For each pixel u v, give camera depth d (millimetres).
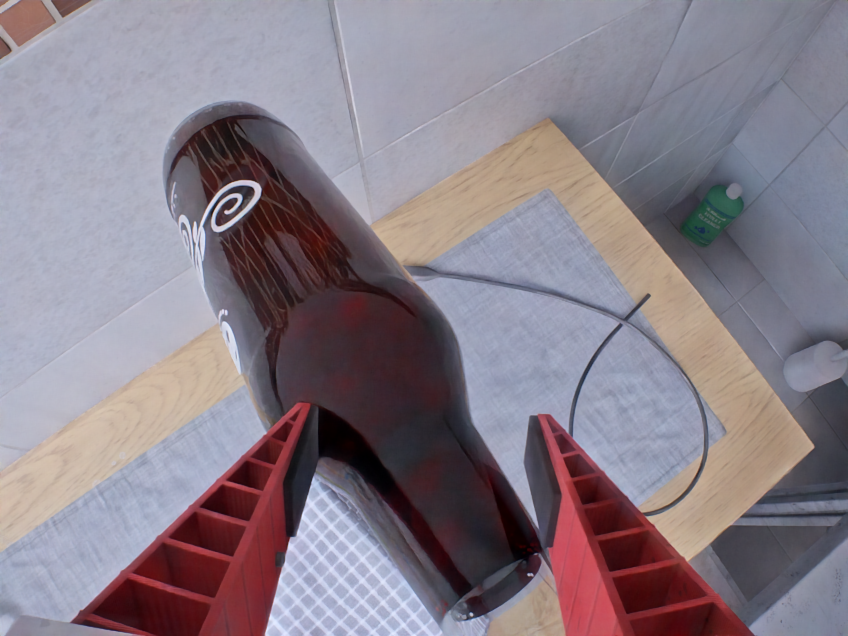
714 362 564
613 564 103
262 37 323
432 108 494
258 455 125
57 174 309
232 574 86
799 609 538
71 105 278
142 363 550
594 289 584
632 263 592
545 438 138
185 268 468
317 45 355
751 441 542
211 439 544
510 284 581
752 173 1360
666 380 558
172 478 533
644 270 590
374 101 438
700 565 1196
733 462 537
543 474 128
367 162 505
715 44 750
